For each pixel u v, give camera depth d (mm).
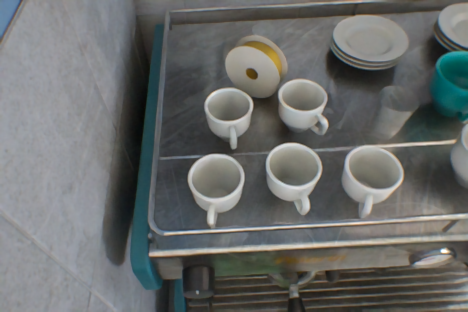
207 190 441
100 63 458
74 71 374
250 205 439
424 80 560
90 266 388
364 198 399
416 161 471
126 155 560
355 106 531
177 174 469
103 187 445
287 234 416
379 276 748
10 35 261
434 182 452
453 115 508
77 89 379
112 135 493
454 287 731
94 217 408
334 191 448
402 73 571
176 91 559
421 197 440
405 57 593
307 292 766
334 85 558
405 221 381
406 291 729
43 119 302
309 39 627
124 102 565
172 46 625
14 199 254
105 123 466
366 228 418
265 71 497
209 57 605
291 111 455
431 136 495
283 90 479
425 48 605
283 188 392
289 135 502
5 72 252
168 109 537
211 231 378
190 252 408
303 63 591
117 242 489
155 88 556
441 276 779
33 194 280
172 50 619
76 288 350
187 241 414
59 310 313
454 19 607
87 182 393
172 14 692
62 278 322
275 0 679
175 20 703
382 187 427
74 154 362
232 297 764
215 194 441
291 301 541
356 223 380
